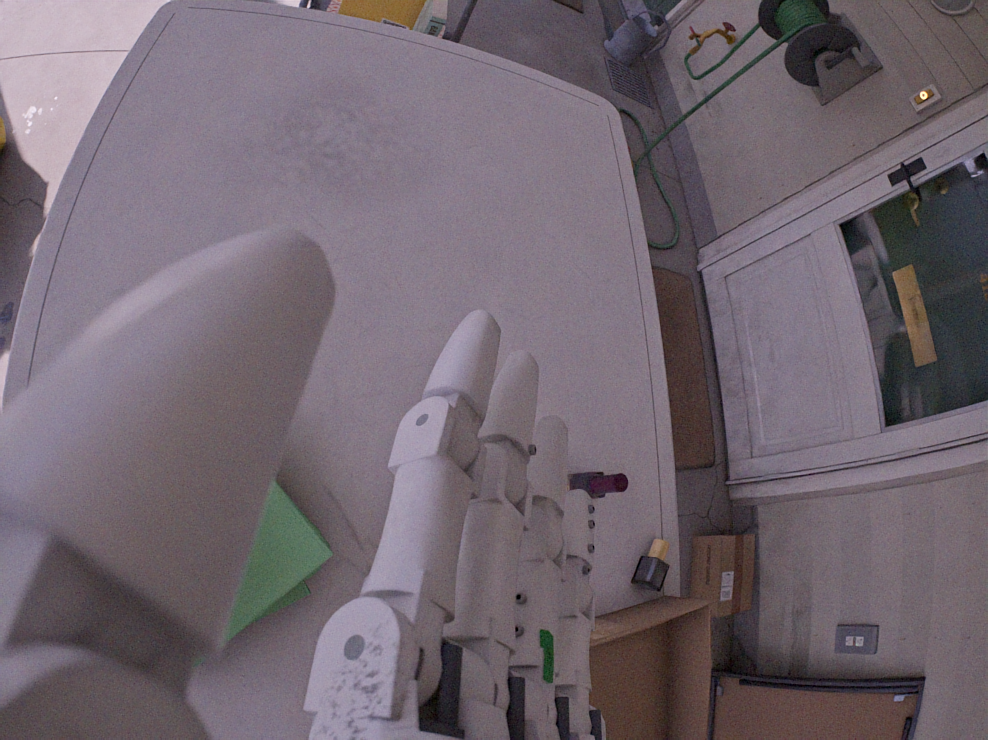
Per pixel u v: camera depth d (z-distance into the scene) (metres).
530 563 0.103
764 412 1.575
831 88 1.246
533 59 1.837
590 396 0.552
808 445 1.390
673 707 0.476
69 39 0.908
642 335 0.616
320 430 0.409
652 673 0.488
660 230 1.872
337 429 0.417
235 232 0.413
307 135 0.472
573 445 0.525
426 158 0.535
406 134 0.532
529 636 0.090
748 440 1.615
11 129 0.786
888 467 1.113
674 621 0.506
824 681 1.058
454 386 0.096
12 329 0.756
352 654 0.055
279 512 0.327
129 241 0.359
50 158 0.863
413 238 0.501
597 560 0.502
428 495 0.077
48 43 0.860
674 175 2.047
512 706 0.068
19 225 0.796
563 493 0.124
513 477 0.104
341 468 0.409
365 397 0.436
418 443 0.086
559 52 1.943
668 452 0.587
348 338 0.443
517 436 0.111
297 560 0.323
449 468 0.083
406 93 0.549
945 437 0.935
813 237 1.406
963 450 0.885
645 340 0.617
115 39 1.004
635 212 0.679
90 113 0.943
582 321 0.575
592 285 0.598
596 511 0.517
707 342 1.826
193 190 0.400
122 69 0.375
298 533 0.330
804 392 1.429
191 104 0.414
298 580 0.319
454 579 0.072
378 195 0.495
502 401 0.118
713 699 1.366
